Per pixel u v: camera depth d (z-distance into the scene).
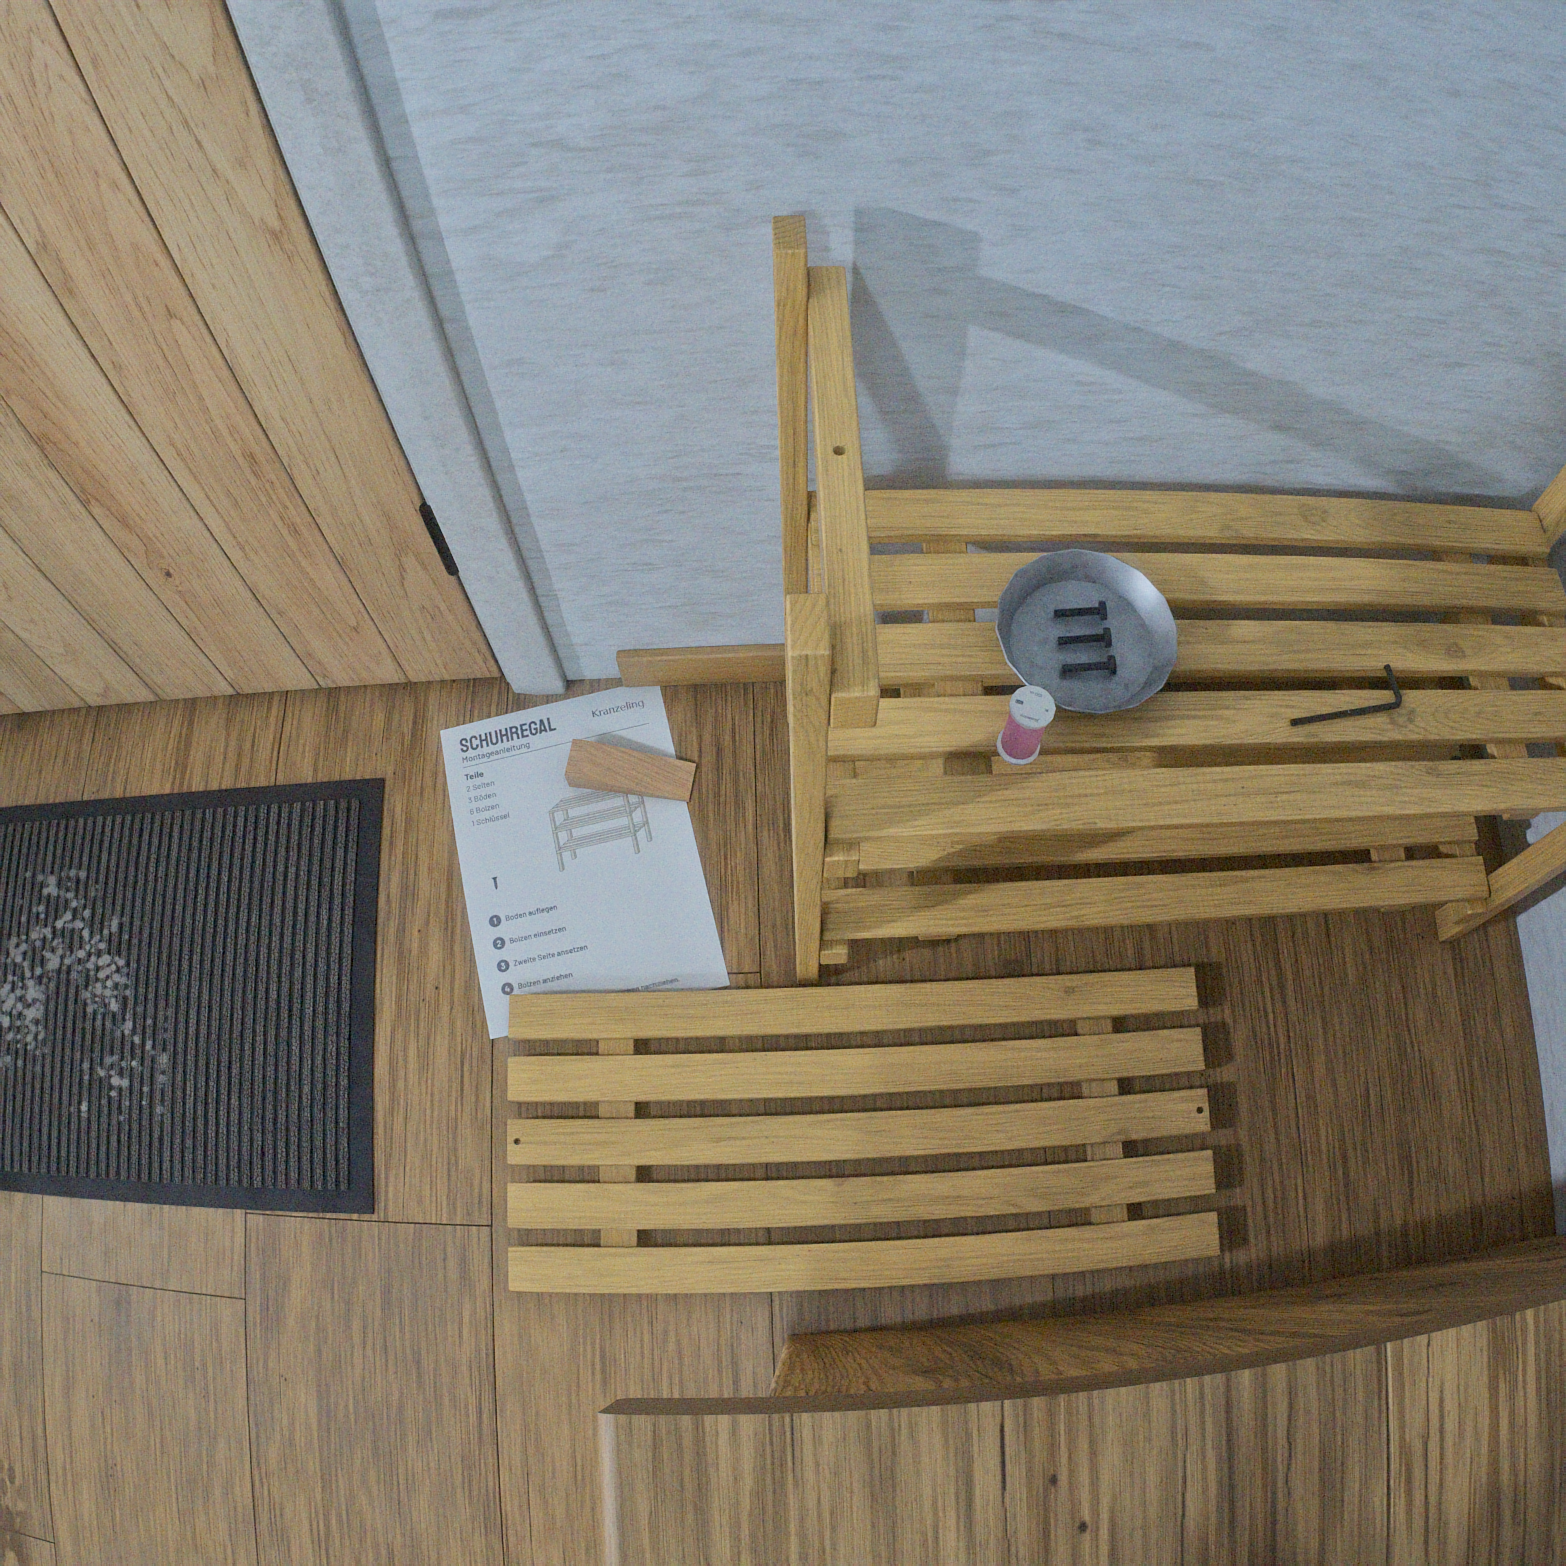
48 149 0.512
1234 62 0.520
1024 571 0.785
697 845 1.094
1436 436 0.812
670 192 0.615
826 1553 0.238
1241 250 0.653
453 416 0.765
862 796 0.752
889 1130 0.979
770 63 0.534
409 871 1.087
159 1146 0.987
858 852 0.752
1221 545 0.964
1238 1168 0.984
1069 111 0.562
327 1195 0.978
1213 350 0.741
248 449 0.796
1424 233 0.621
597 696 1.147
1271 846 0.970
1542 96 0.502
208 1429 0.898
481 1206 0.980
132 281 0.624
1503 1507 0.232
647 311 0.706
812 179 0.611
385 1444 0.902
